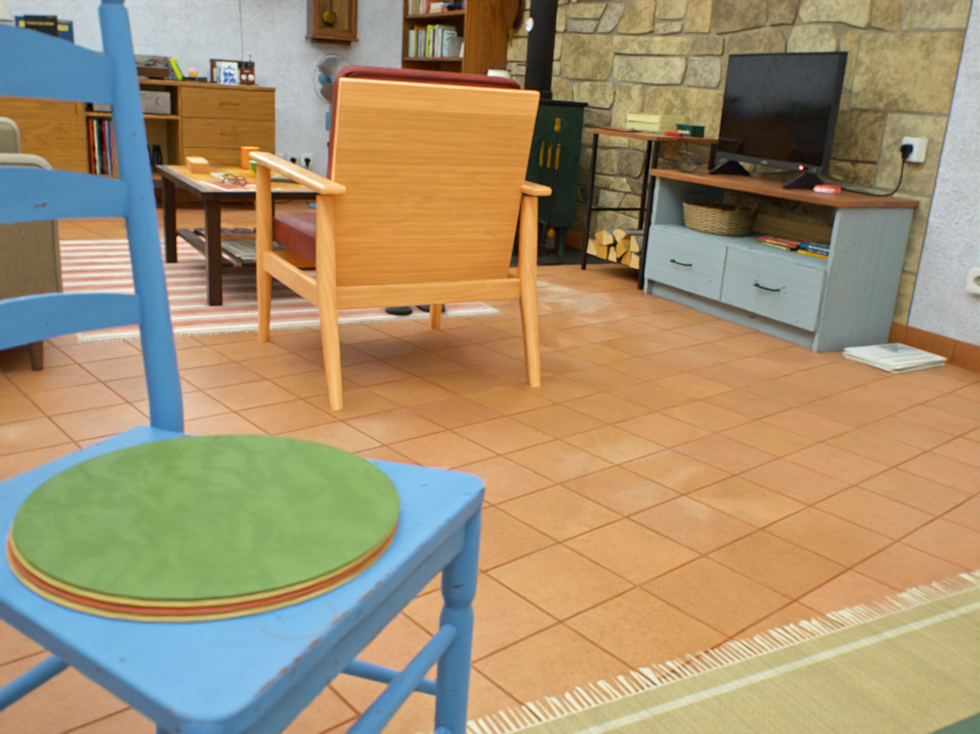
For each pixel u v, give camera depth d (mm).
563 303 3867
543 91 4912
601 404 2622
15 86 854
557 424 2439
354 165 2382
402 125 2394
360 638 749
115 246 4422
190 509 797
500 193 2635
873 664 1458
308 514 804
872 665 1456
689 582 1677
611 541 1813
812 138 3425
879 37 3464
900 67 3398
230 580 692
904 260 3453
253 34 5985
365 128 2349
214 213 3320
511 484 2045
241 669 612
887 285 3428
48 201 890
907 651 1500
